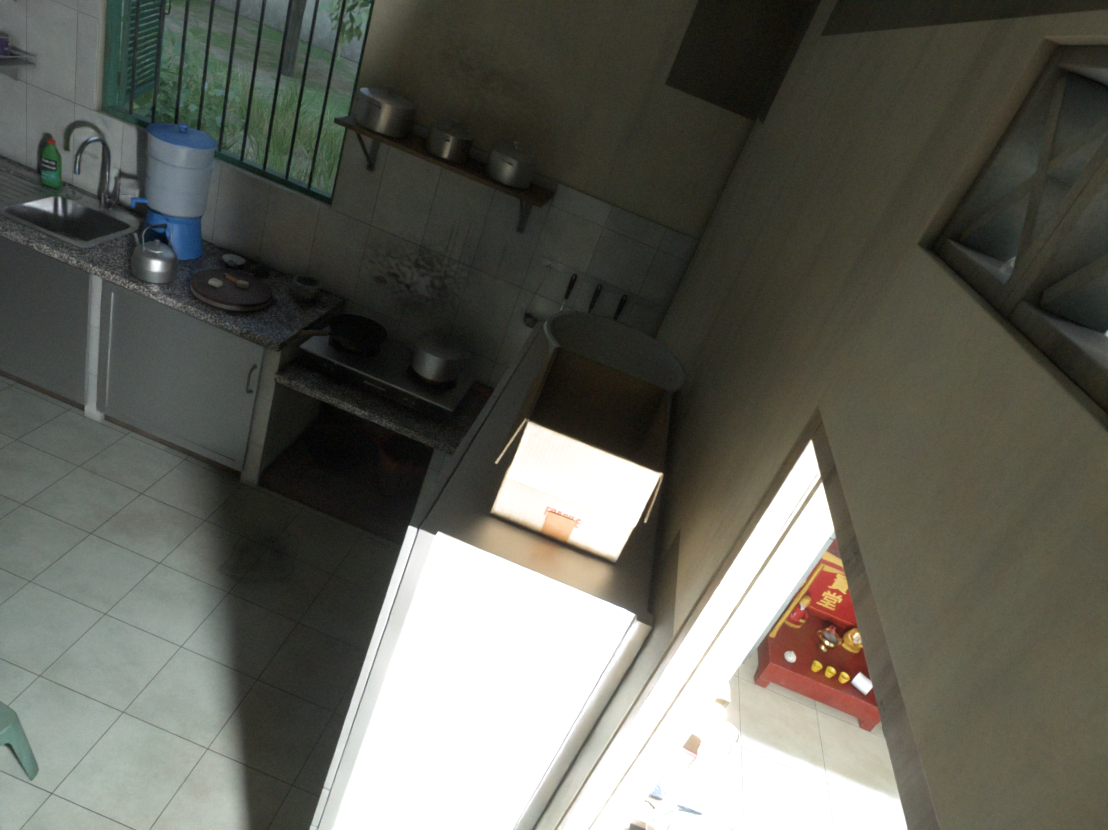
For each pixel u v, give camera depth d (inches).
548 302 133.27
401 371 129.37
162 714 95.47
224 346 122.84
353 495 138.57
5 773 83.62
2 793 81.88
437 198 128.83
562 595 46.51
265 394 125.78
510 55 116.78
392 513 138.13
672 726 43.62
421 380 128.97
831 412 31.07
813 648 142.34
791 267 49.37
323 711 103.63
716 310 74.15
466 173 115.26
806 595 144.21
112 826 82.97
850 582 23.65
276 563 122.83
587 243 127.18
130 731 92.30
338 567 126.78
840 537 25.71
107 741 90.36
